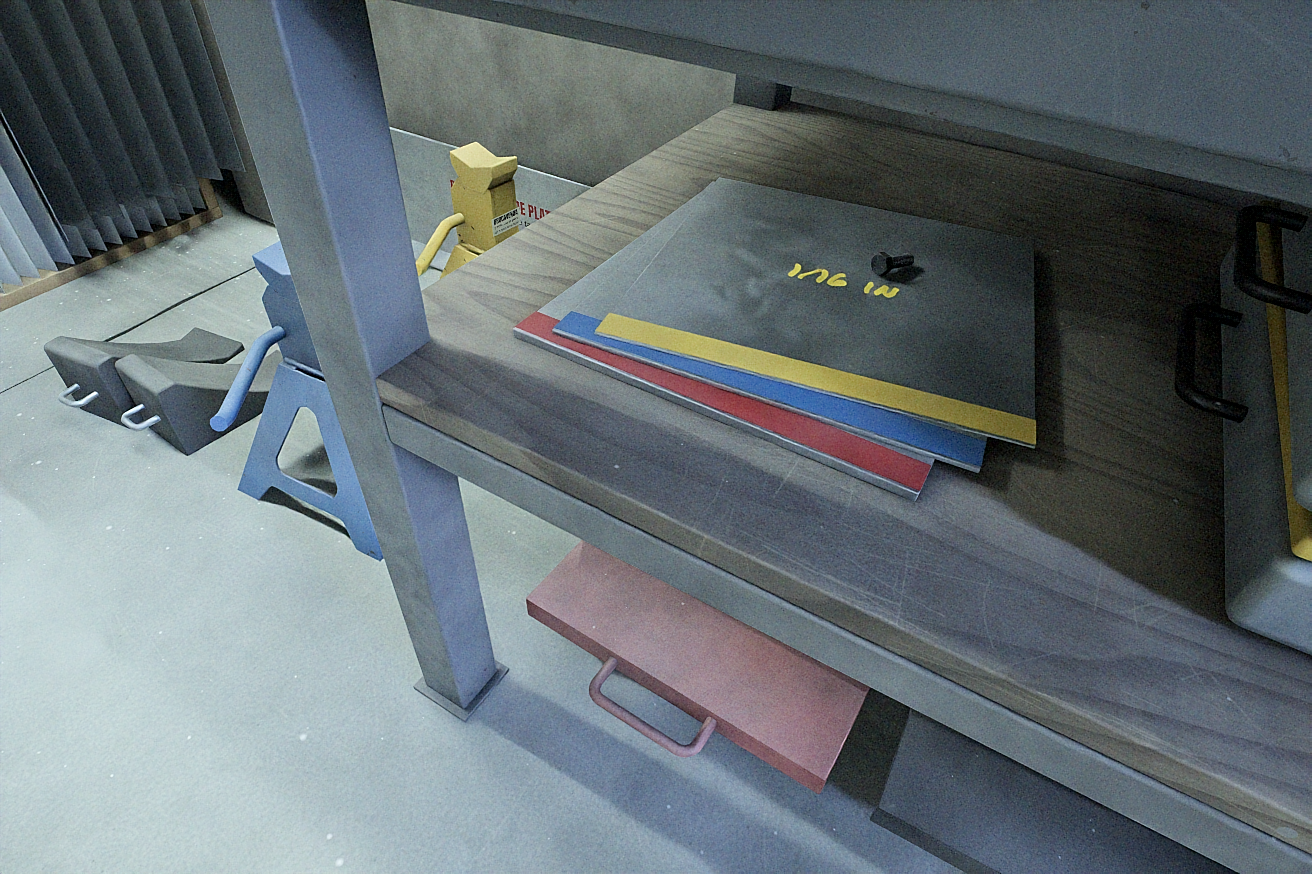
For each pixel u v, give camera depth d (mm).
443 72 1139
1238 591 317
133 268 1263
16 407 990
